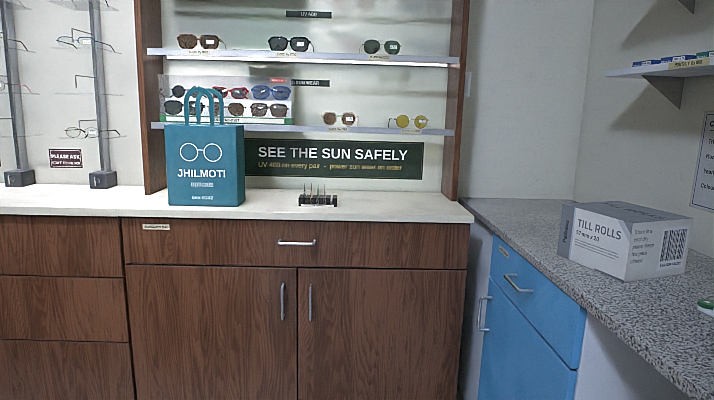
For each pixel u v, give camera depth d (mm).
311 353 1540
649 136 1411
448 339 1547
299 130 1612
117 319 1494
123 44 1697
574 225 1083
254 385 1558
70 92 1725
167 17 1684
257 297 1493
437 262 1491
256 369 1546
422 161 1825
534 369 1111
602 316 816
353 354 1546
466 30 1555
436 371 1570
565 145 1849
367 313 1517
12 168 1775
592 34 1752
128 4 1669
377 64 1737
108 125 1755
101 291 1473
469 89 1642
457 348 1555
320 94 1760
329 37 1718
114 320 1495
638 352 712
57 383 1535
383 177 1832
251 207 1483
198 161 1448
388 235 1467
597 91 1714
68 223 1424
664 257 987
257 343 1526
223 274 1474
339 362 1550
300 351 1537
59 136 1757
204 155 1445
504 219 1502
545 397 1046
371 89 1762
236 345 1526
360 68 1745
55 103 1731
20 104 1720
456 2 1638
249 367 1543
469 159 1848
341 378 1563
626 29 1534
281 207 1495
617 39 1587
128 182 1802
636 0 1479
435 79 1762
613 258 981
